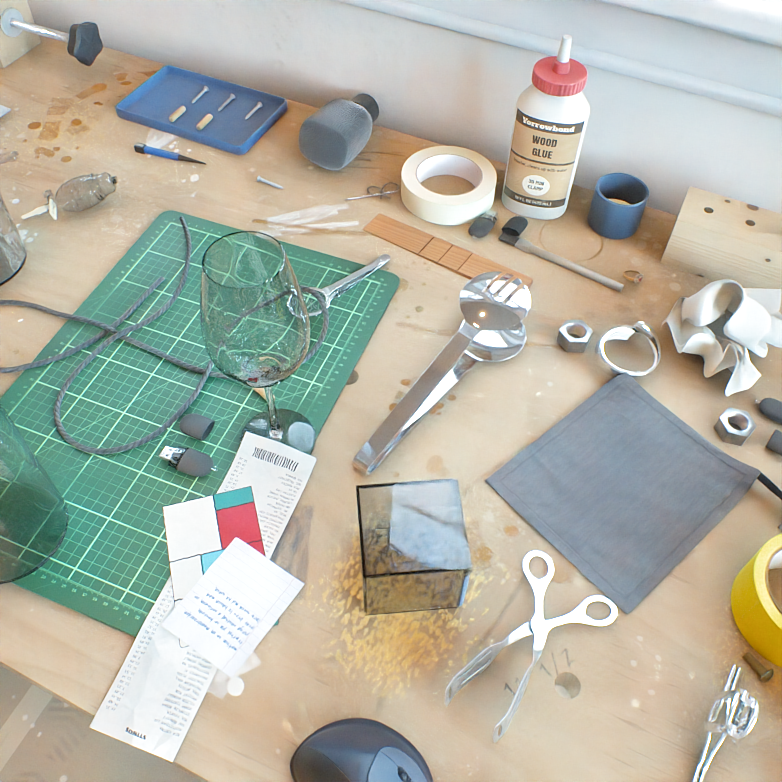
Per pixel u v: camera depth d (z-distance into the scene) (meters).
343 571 0.636
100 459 0.692
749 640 0.601
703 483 0.690
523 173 0.861
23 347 0.775
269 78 1.066
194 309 0.804
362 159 0.969
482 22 0.861
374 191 0.931
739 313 0.737
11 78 1.071
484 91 0.935
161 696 0.571
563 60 0.767
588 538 0.655
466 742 0.558
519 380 0.760
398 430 0.689
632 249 0.878
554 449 0.710
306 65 1.023
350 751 0.495
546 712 0.571
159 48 1.114
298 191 0.929
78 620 0.607
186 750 0.550
